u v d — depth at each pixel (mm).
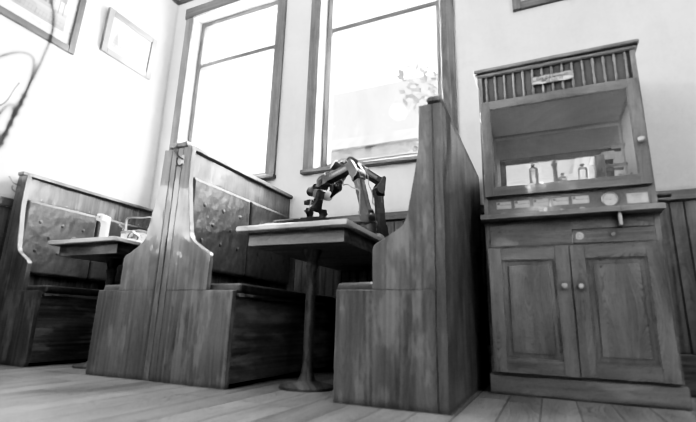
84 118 3543
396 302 1722
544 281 2102
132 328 2264
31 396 1665
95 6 3711
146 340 2206
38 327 2639
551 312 2059
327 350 2883
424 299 1679
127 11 4007
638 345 1893
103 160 3671
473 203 2509
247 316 2143
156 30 4305
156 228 2361
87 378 2175
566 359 1988
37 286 2728
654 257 1941
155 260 2309
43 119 3246
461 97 3046
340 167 2495
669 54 2570
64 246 2772
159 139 4237
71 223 3242
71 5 3481
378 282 1771
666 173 2436
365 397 1685
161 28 4366
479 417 1530
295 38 3814
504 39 3015
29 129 3150
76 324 2852
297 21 3851
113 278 2794
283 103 3698
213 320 2064
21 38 3147
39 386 1896
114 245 2583
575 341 1990
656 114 2524
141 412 1447
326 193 2656
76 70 3512
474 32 3121
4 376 2157
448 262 1727
